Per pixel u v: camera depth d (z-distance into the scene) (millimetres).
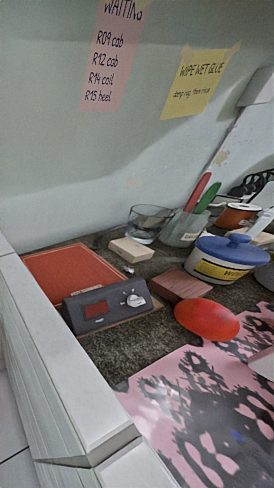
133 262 351
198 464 140
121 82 279
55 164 323
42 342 106
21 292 142
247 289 274
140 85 294
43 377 100
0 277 171
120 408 77
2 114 249
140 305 243
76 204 398
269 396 168
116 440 70
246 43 317
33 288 144
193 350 208
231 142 466
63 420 82
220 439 149
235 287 279
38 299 134
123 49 254
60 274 329
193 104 352
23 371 189
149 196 475
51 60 233
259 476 132
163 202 515
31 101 252
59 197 370
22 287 146
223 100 374
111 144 340
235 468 136
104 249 403
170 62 289
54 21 213
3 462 598
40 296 136
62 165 329
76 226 441
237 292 271
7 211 344
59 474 134
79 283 305
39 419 164
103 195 412
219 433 152
